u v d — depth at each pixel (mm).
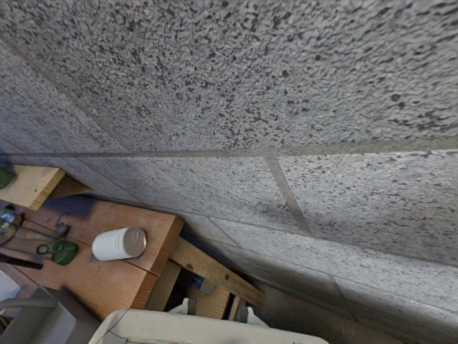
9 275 897
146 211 694
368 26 127
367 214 275
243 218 452
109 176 558
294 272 694
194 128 252
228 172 310
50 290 624
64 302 579
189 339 197
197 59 177
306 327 1109
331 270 524
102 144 397
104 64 224
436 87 142
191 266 751
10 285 855
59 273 754
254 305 1257
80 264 724
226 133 238
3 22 235
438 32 123
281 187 294
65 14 196
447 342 670
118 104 271
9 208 1192
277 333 217
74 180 760
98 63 226
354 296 647
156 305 683
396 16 122
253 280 1287
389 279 433
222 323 220
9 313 773
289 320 1151
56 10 196
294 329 1126
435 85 141
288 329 1137
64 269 751
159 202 596
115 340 188
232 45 158
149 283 584
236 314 1070
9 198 722
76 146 458
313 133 197
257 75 170
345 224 315
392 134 174
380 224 284
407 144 179
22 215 1130
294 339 212
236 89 186
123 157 415
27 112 403
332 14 128
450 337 613
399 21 123
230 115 213
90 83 259
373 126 173
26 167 801
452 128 159
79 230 827
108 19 182
